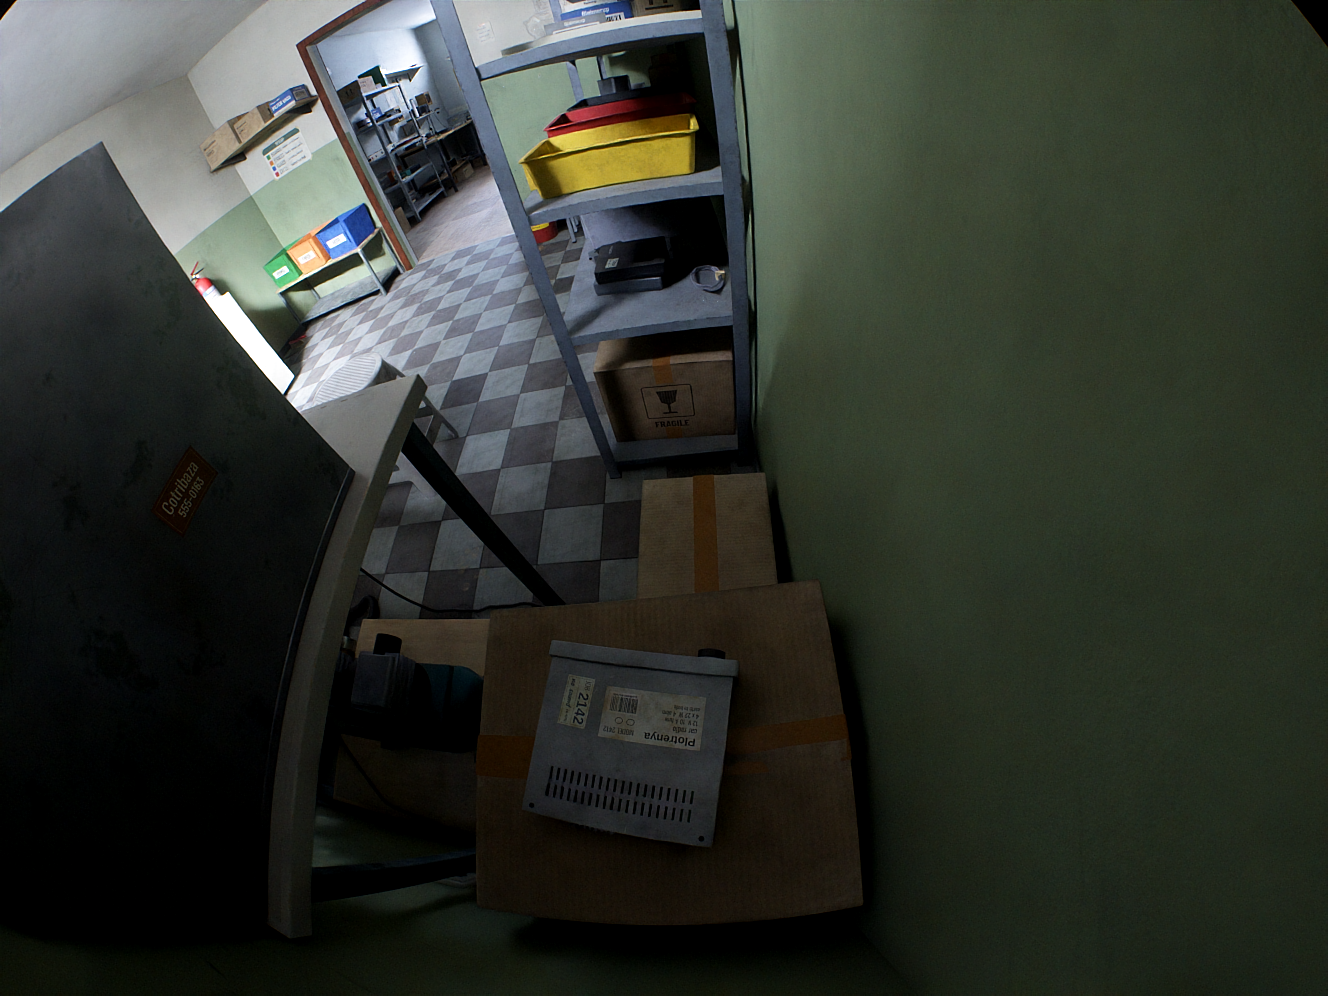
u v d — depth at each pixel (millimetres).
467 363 2011
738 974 288
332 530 400
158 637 192
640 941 387
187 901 135
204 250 1796
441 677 794
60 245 79
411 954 269
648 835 342
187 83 980
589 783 373
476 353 2043
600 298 1080
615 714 403
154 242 160
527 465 1576
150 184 1142
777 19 280
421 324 2372
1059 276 111
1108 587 111
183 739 193
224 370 260
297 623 339
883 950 275
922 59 127
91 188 84
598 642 499
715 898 339
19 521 86
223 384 261
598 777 375
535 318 2113
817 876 334
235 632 267
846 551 485
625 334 1002
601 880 363
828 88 251
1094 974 58
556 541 1388
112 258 127
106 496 157
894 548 339
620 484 1462
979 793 189
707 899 340
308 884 238
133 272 150
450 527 1491
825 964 282
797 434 703
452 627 1148
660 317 988
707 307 984
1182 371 67
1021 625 169
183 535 225
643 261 1004
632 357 1206
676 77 1233
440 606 1333
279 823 248
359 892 313
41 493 104
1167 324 68
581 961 322
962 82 111
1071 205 90
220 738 227
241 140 1507
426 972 241
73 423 126
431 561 1432
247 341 1959
